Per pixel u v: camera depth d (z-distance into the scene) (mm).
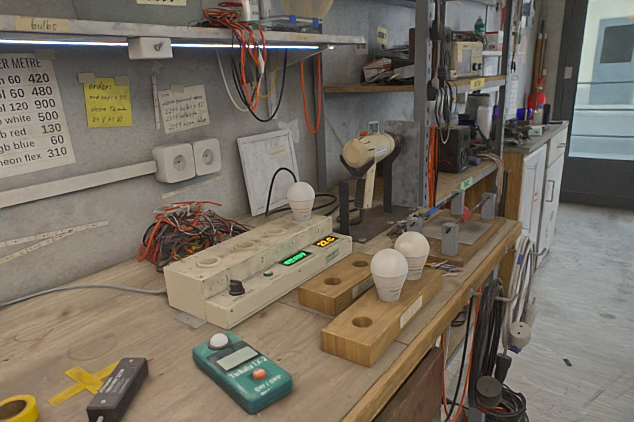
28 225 864
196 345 647
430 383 777
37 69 838
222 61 1185
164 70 1051
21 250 860
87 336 734
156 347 695
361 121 1789
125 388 565
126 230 1032
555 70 3951
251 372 581
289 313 775
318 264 913
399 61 1389
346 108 1689
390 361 635
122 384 571
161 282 916
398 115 2039
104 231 990
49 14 842
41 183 867
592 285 2650
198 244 1107
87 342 717
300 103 1468
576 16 3764
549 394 1804
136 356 675
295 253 919
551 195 2574
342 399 566
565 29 3824
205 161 1153
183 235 1014
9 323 787
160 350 687
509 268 2238
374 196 1528
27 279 877
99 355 681
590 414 1695
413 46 1506
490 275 1182
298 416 542
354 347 627
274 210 1334
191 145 1099
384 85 1417
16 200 826
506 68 1916
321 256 917
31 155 850
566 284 2676
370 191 1144
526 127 2105
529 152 2046
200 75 1135
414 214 1210
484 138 2177
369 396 570
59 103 876
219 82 1187
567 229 3539
